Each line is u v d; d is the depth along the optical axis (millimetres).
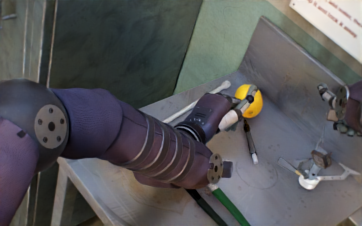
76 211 1673
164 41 1360
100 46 1214
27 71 1190
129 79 1374
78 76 1236
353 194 1115
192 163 764
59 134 529
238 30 1293
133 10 1203
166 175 745
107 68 1285
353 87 722
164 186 851
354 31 1045
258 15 1231
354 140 1116
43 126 511
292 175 1110
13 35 1185
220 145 1120
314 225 1032
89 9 1112
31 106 507
